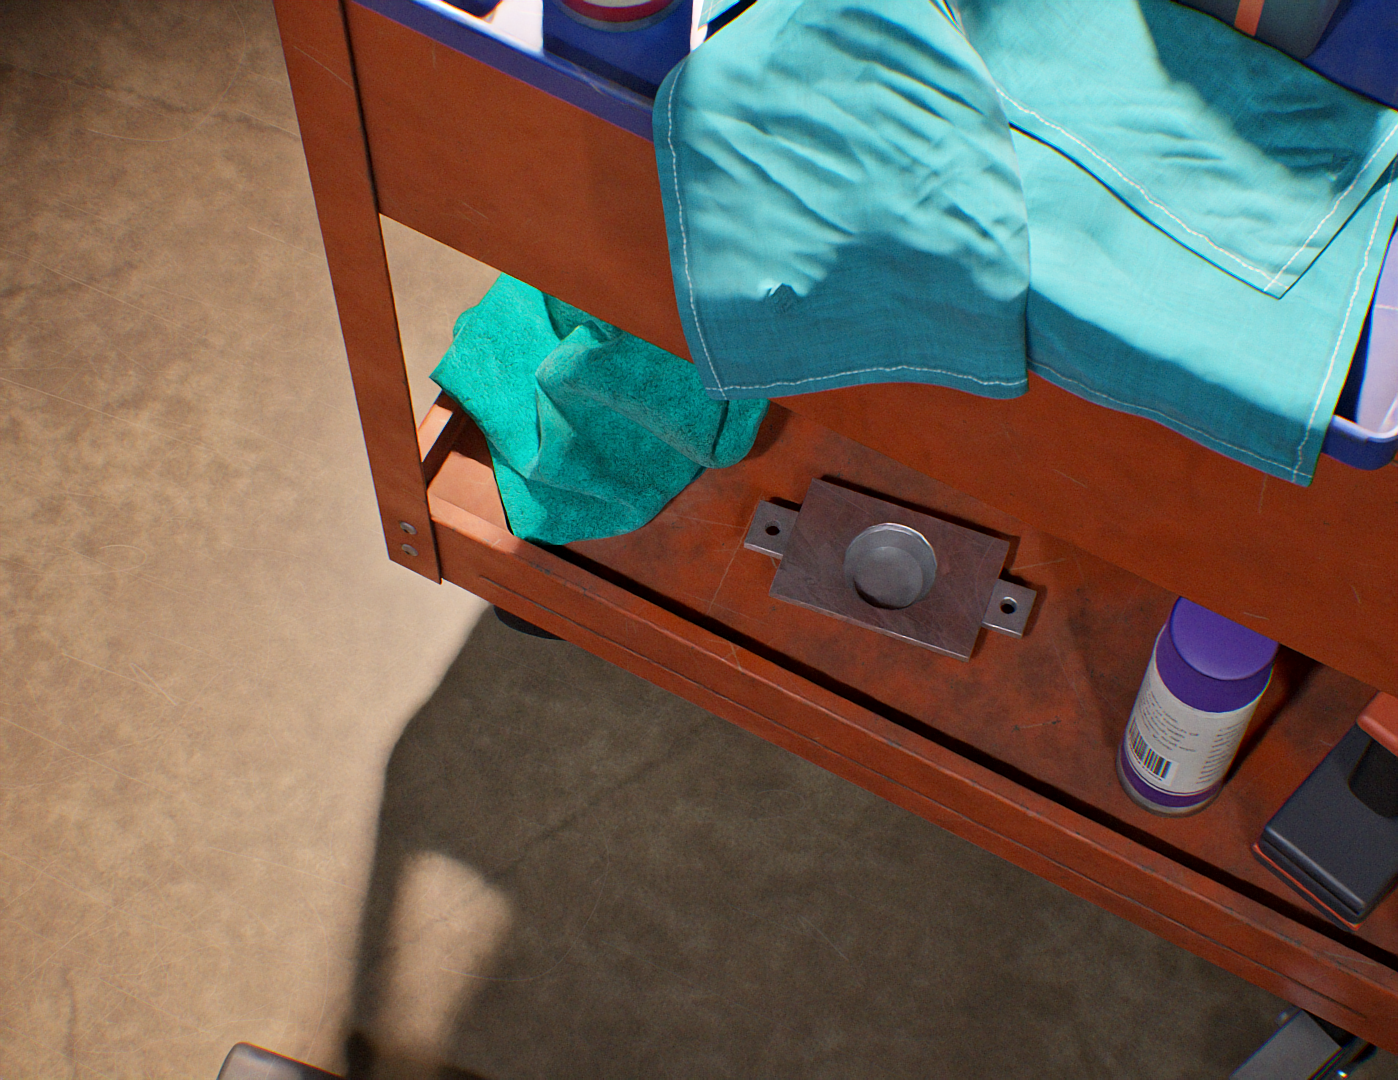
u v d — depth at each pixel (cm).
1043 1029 226.7
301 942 228.7
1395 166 142.0
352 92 164.1
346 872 230.7
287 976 227.8
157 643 237.2
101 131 253.4
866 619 209.8
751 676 207.8
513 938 228.9
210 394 244.9
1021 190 137.7
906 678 210.8
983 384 139.9
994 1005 227.3
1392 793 196.1
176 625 237.8
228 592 238.8
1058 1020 226.9
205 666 236.6
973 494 169.4
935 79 137.0
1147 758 200.5
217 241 249.8
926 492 215.9
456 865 230.9
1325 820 200.4
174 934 228.9
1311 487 151.1
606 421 214.8
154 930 229.0
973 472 167.1
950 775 205.3
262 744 234.3
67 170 252.1
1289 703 210.4
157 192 251.4
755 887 230.4
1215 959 210.9
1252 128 142.6
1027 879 230.8
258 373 245.6
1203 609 187.4
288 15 160.3
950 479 169.2
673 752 234.2
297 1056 225.6
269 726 234.8
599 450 213.8
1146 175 141.3
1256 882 205.8
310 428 243.9
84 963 228.1
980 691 210.5
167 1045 225.9
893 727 206.4
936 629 209.6
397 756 234.0
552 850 231.4
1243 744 209.3
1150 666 193.5
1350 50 144.9
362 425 203.1
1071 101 142.3
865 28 136.7
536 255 170.7
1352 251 140.9
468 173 166.4
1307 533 155.1
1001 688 210.6
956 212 137.0
